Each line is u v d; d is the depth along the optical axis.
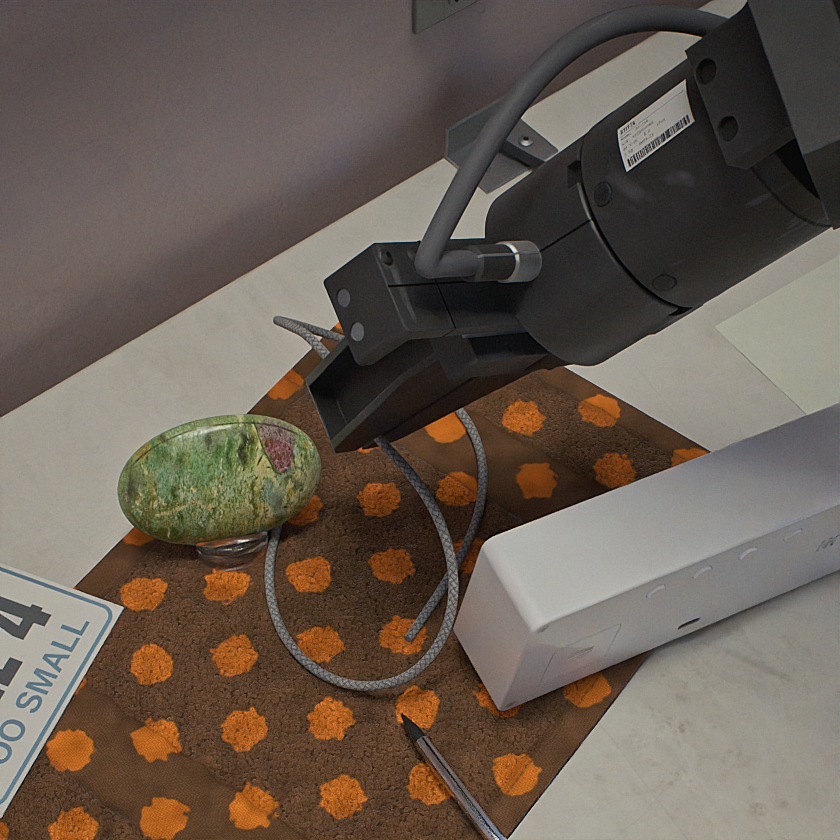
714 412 0.708
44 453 0.691
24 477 0.685
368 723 0.629
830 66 0.429
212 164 0.716
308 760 0.621
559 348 0.524
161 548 0.664
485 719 0.631
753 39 0.446
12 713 0.626
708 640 0.654
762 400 0.712
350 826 0.608
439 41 0.758
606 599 0.577
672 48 0.814
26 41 0.612
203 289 0.767
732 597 0.637
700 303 0.511
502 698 0.615
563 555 0.580
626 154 0.484
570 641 0.595
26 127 0.638
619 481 0.684
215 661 0.640
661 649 0.652
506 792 0.616
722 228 0.478
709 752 0.631
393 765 0.621
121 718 0.627
